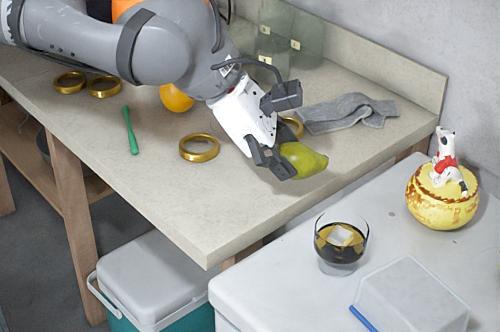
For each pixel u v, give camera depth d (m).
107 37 0.817
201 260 1.039
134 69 0.839
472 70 1.215
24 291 2.134
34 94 1.402
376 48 1.372
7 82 1.456
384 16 1.332
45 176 1.878
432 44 1.265
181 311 1.710
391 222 1.114
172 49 0.819
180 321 1.733
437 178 1.058
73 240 1.781
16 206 2.470
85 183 1.850
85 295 1.924
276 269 1.034
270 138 0.968
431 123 1.311
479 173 1.307
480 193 1.170
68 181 1.665
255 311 0.968
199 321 1.796
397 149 1.265
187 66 0.846
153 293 1.676
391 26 1.329
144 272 1.734
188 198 1.124
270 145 0.968
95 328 2.015
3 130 2.069
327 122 1.291
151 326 1.662
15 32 0.855
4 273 2.197
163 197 1.127
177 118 1.316
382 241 1.078
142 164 1.200
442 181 1.048
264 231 1.094
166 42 0.812
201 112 1.332
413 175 1.106
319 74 1.448
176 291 1.681
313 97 1.373
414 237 1.084
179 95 1.278
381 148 1.230
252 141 0.957
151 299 1.661
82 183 1.700
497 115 1.212
